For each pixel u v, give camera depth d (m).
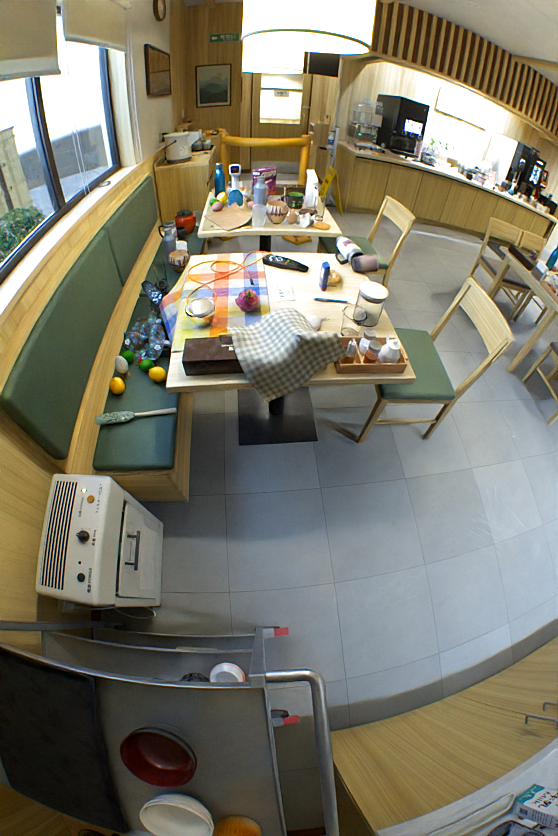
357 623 1.112
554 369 1.899
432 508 1.407
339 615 1.133
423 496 1.442
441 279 2.619
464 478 1.500
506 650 0.968
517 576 1.184
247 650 0.647
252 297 0.942
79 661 0.573
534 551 1.251
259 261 1.222
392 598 1.171
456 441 1.626
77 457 1.056
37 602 0.677
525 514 1.375
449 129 2.823
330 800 0.211
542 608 1.062
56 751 0.216
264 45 0.406
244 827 0.167
